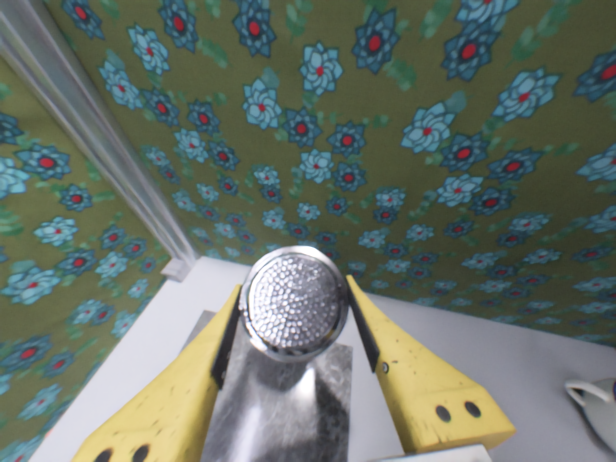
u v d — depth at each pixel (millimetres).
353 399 237
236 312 112
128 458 55
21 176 151
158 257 298
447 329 301
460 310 311
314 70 125
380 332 91
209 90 148
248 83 139
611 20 88
